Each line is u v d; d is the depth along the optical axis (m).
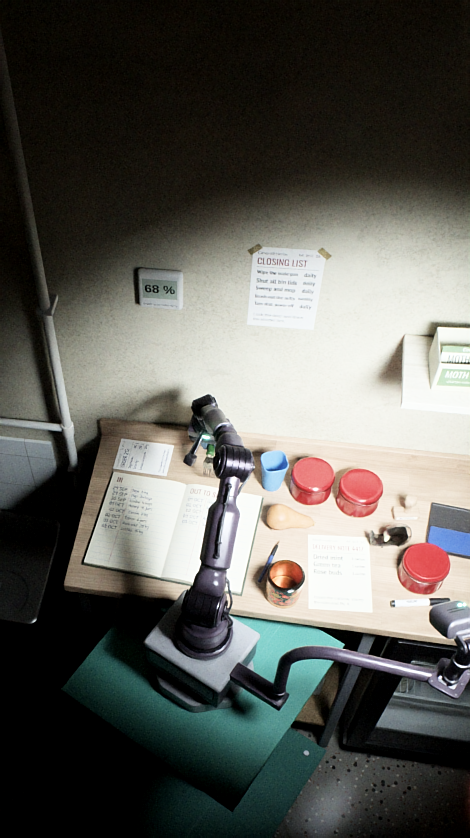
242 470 1.680
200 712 1.973
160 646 1.876
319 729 2.796
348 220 1.620
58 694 2.942
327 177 1.553
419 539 2.064
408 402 1.726
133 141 1.571
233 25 1.362
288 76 1.413
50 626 2.715
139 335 1.991
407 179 1.525
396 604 1.963
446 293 1.716
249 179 1.589
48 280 1.903
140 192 1.660
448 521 2.079
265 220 1.657
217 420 1.799
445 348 1.699
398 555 2.046
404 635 1.952
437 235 1.608
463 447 2.091
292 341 1.910
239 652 1.851
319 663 2.009
